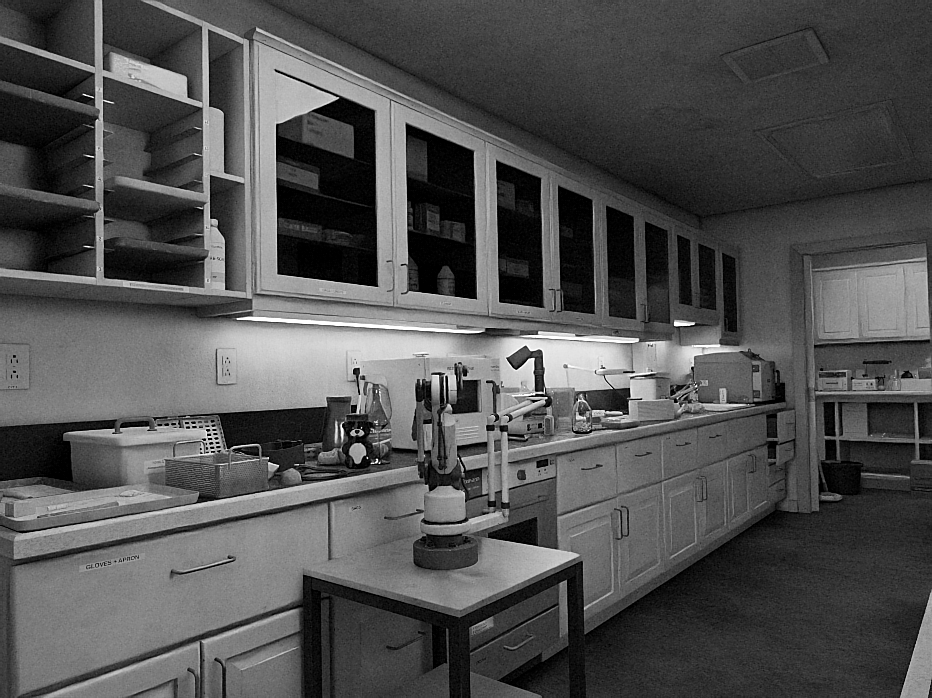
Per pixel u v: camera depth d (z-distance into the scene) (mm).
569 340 3916
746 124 3582
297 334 2392
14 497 1490
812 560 3894
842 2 2406
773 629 2871
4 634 1155
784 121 3550
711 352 5641
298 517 1609
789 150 4036
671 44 2690
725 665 2530
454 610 1297
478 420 2418
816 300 6694
